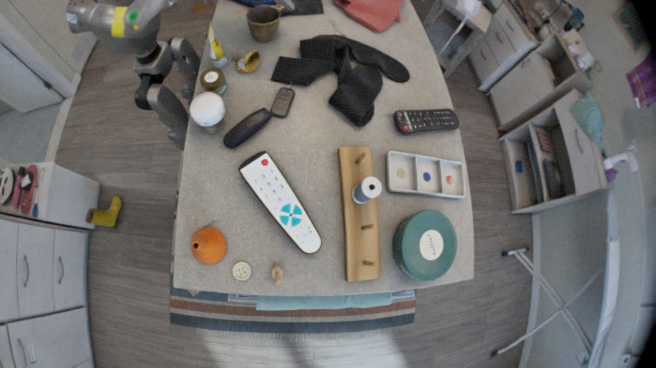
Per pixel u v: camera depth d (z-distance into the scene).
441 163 0.446
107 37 0.491
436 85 0.497
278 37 0.525
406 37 0.533
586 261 0.658
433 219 0.381
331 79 0.495
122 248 1.306
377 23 0.530
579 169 0.653
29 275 0.731
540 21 0.851
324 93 0.486
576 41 0.508
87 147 1.465
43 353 0.676
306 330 1.196
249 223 0.429
